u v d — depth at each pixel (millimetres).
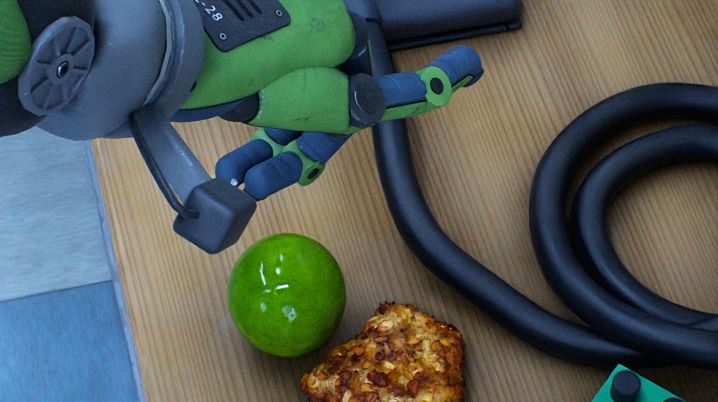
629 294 985
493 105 1074
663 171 1051
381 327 972
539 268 1014
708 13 1114
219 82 746
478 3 1084
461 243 1022
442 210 1033
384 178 1011
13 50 613
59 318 2009
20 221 2076
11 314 2011
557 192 1013
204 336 987
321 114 786
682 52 1098
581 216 1013
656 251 1021
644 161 1036
